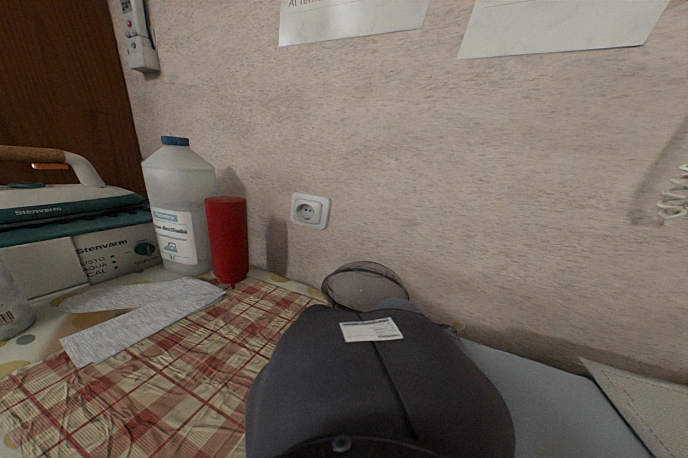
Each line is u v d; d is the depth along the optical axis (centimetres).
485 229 31.5
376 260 41.0
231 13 37.7
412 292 39.9
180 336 29.7
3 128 44.1
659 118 21.7
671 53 20.2
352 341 7.3
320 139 38.1
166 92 51.1
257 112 41.9
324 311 9.5
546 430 13.1
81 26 47.9
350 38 31.1
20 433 18.8
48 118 48.2
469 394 6.2
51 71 46.6
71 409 20.7
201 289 38.3
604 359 30.3
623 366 29.6
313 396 5.8
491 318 35.2
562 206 27.0
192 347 28.2
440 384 6.1
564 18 22.2
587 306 29.2
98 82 52.6
